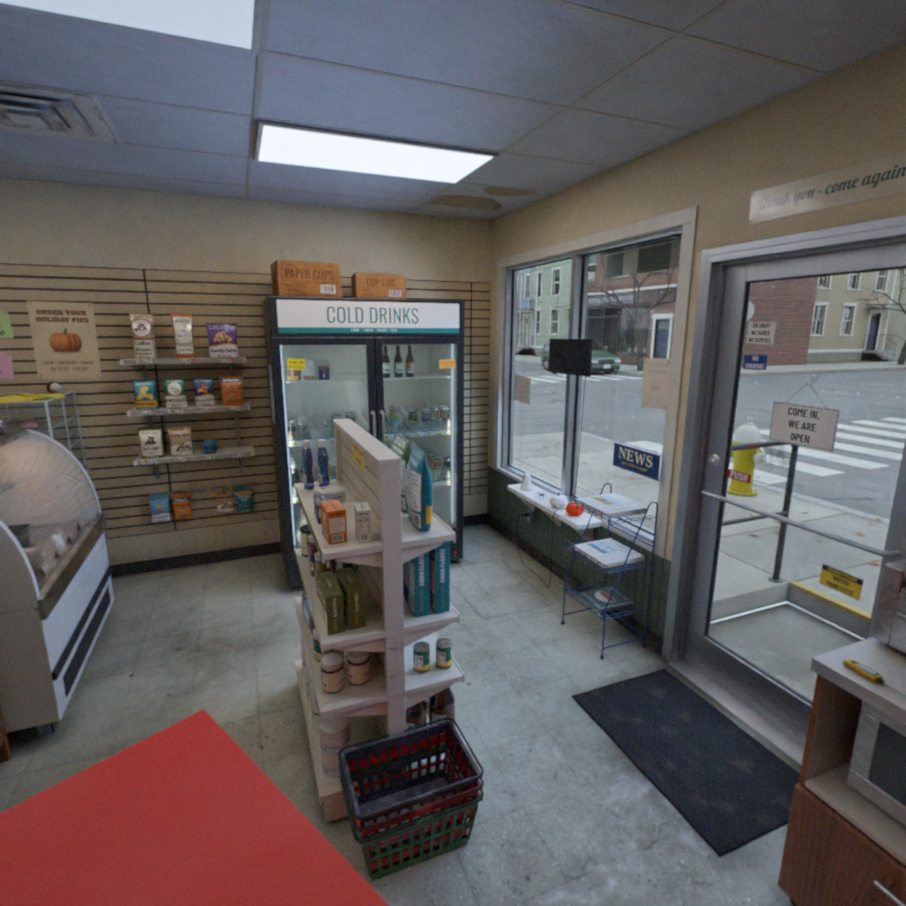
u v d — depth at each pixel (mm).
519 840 1902
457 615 1994
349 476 2411
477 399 4766
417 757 2007
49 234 3386
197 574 3982
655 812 2013
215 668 2869
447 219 4330
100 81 1999
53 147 2718
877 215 1831
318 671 2079
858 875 1412
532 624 3307
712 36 1689
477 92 2079
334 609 1847
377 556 1825
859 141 1864
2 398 3011
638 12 1562
